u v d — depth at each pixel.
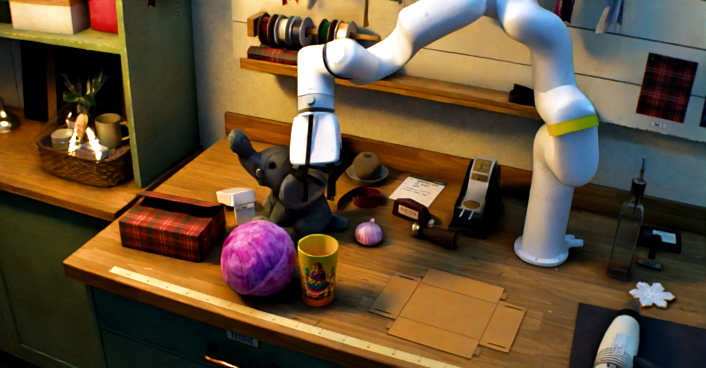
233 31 2.021
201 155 2.070
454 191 1.918
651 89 1.647
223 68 2.114
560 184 1.553
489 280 1.578
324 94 1.487
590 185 1.815
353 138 2.024
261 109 2.125
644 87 1.652
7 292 2.330
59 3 1.893
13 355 2.485
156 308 1.590
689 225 1.751
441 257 1.652
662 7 1.558
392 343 1.396
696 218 1.736
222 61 2.105
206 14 2.055
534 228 1.611
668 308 1.493
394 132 1.990
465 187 1.796
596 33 1.595
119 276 1.560
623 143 1.753
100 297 1.654
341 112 2.027
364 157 1.927
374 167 1.920
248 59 1.920
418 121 1.948
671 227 1.773
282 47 1.933
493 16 1.498
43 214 2.073
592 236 1.738
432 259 1.645
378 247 1.683
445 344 1.391
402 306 1.492
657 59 1.612
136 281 1.547
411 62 1.859
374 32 1.861
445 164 1.949
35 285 2.246
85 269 1.579
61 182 2.042
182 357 1.633
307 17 1.865
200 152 2.254
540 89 1.459
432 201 1.868
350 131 2.043
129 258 1.620
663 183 1.755
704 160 1.688
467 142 1.919
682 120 1.648
